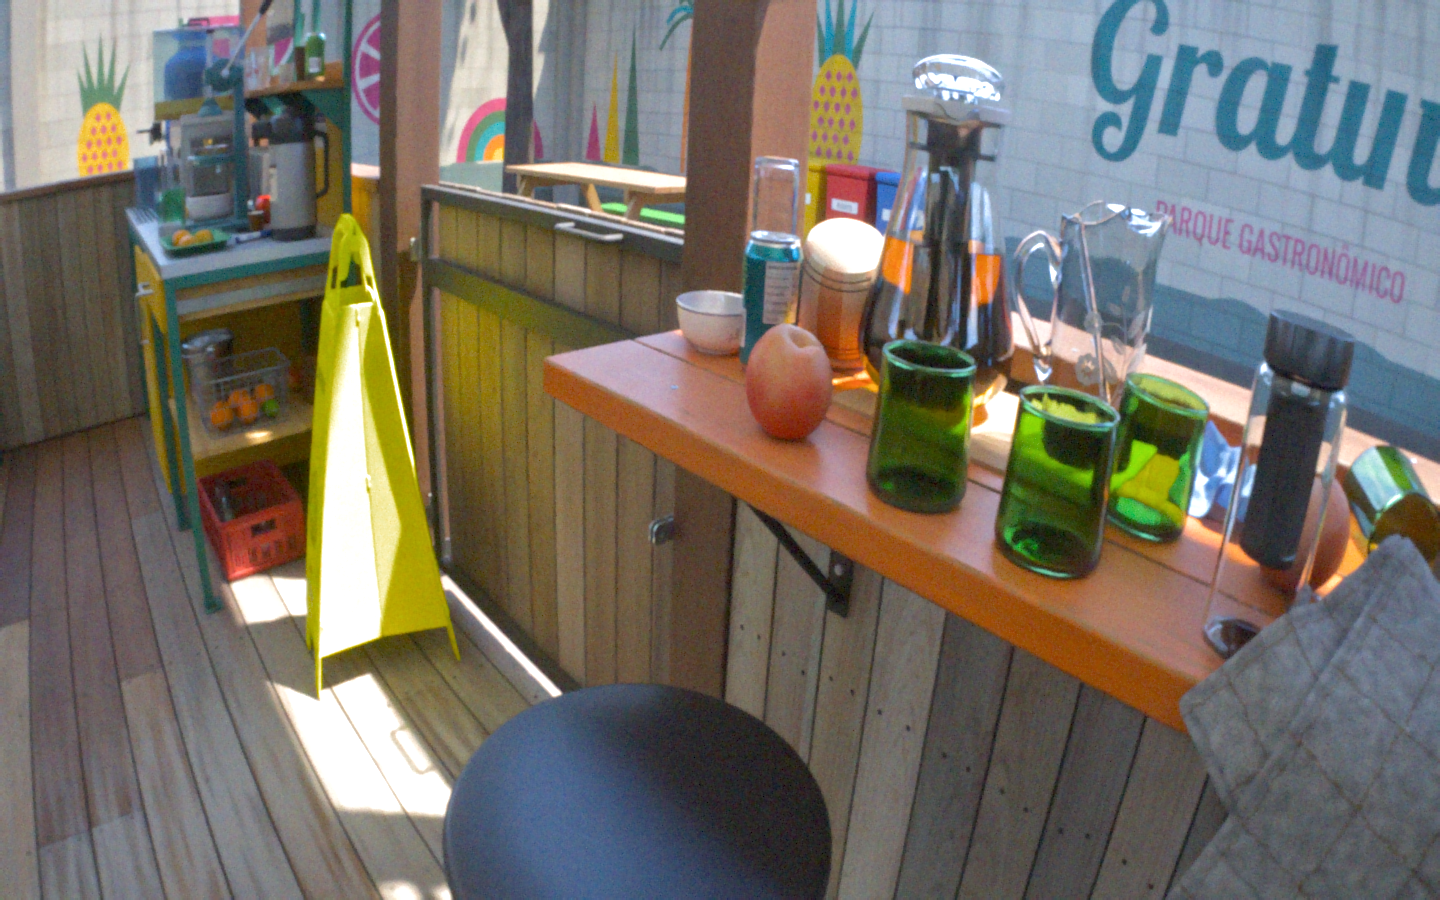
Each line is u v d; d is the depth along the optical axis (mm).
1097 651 469
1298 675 378
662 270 1448
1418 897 292
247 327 2559
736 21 1101
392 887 1417
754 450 689
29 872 1189
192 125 2617
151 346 2324
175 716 1708
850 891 1230
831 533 619
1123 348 648
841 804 1217
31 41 5199
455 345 2098
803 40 1152
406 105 2012
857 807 1191
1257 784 367
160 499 2673
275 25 2593
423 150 2083
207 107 2169
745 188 1145
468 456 2140
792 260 826
